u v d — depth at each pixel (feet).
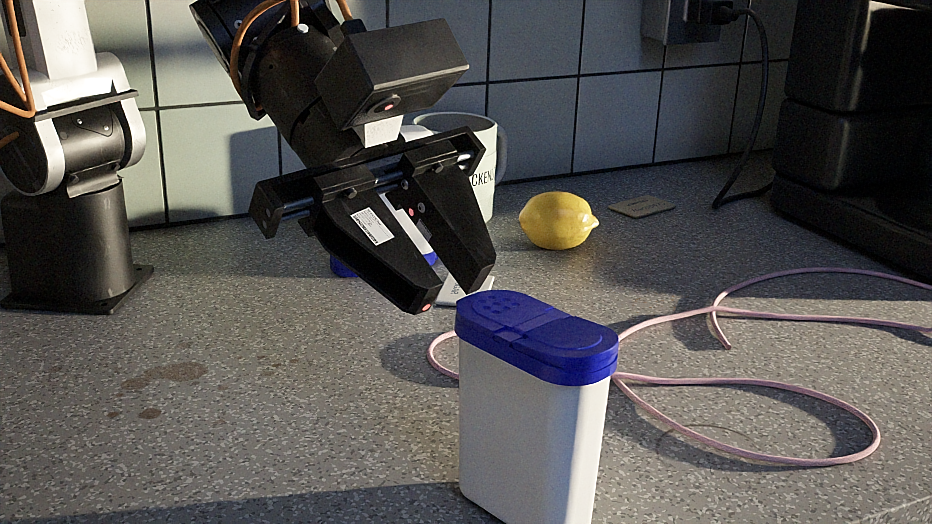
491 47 3.369
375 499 1.866
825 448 2.074
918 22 3.052
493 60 3.390
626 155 3.785
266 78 1.933
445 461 1.987
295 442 2.032
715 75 3.832
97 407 2.130
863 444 2.093
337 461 1.975
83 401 2.151
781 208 3.346
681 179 3.719
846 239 3.111
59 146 2.372
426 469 1.960
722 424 2.148
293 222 3.179
